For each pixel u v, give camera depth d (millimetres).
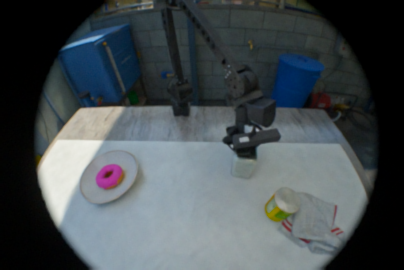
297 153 639
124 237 426
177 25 1692
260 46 1809
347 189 512
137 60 1923
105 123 795
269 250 401
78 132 751
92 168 558
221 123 779
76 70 1300
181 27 1709
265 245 411
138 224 454
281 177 562
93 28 1652
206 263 384
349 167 579
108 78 1395
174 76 649
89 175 539
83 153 651
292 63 1563
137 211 482
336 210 455
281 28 1654
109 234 429
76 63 1246
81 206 484
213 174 576
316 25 1559
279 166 596
